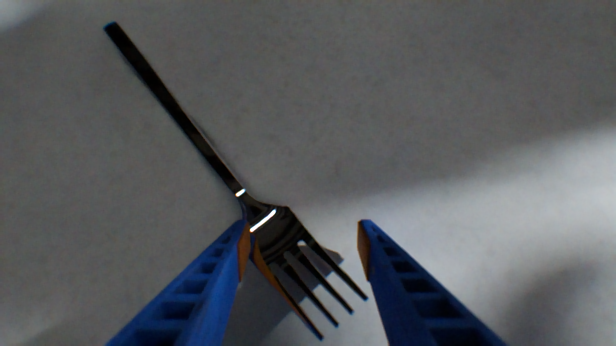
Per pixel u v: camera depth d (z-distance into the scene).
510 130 0.175
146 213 0.161
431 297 0.087
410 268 0.104
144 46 0.201
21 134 0.179
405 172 0.167
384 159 0.170
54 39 0.204
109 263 0.152
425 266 0.149
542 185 0.163
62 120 0.182
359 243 0.139
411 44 0.199
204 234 0.156
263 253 0.150
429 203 0.160
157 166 0.170
